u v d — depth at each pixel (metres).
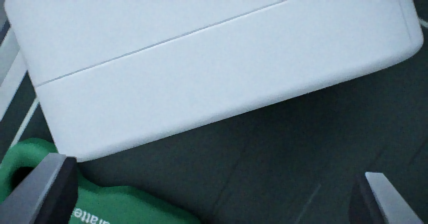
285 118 0.266
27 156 0.272
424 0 0.250
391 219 0.094
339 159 0.265
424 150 0.259
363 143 0.263
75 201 0.110
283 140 0.268
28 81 0.282
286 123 0.267
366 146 0.263
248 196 0.274
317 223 0.271
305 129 0.266
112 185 0.284
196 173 0.276
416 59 0.254
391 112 0.259
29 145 0.272
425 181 0.261
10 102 0.285
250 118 0.269
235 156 0.272
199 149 0.274
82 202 0.271
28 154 0.271
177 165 0.277
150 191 0.281
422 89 0.256
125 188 0.275
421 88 0.256
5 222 0.087
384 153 0.262
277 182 0.271
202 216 0.279
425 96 0.256
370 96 0.259
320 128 0.265
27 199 0.093
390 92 0.258
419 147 0.259
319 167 0.267
